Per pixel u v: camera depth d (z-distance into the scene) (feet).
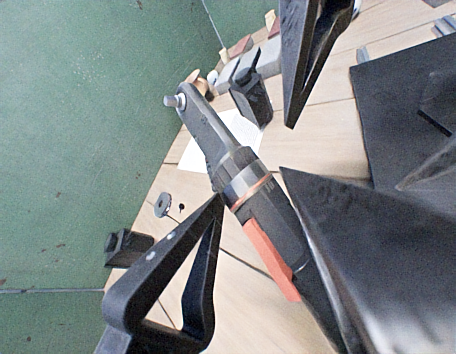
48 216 1.398
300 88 0.232
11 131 1.157
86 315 1.396
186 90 0.329
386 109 0.765
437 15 0.883
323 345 0.568
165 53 2.367
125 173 2.042
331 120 1.043
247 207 0.248
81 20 1.468
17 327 0.991
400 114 0.710
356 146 0.858
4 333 0.919
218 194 0.321
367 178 0.753
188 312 0.215
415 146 0.616
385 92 0.808
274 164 1.179
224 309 0.883
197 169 1.790
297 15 0.183
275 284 0.792
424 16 0.939
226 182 0.261
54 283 1.450
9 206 1.175
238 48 2.547
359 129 0.890
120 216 2.018
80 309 1.420
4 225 1.155
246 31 3.099
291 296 0.210
